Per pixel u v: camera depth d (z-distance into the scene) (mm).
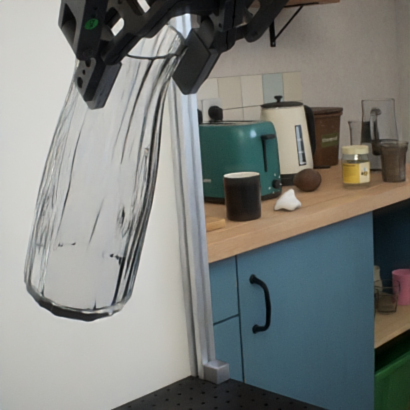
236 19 388
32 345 945
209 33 414
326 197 1800
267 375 1622
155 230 1077
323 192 1870
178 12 370
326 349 1767
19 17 889
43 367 960
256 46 2346
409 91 2927
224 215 1673
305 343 1706
